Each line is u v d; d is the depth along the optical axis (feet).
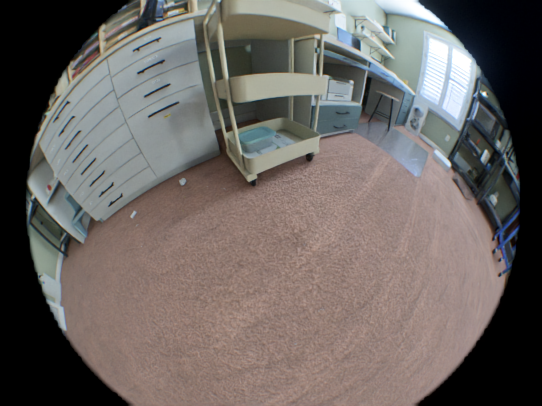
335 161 2.562
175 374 0.457
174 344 0.759
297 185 2.168
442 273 0.921
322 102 2.310
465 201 1.687
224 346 0.862
